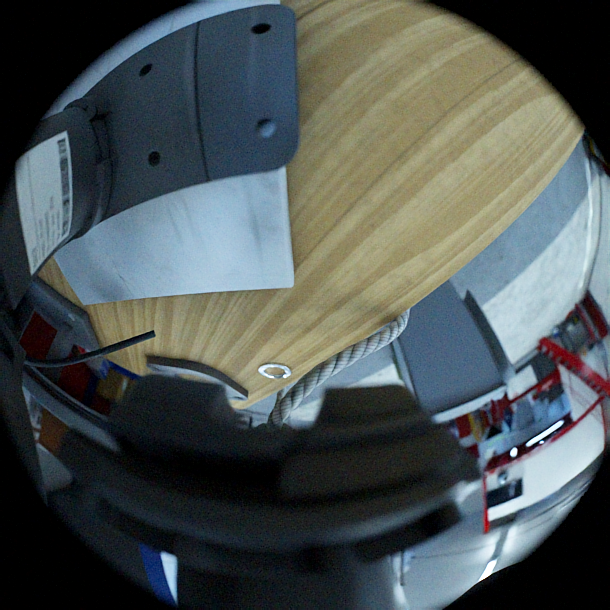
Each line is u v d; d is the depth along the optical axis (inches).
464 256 4.01
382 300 5.05
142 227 2.76
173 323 5.44
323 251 3.98
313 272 4.36
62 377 13.25
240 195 2.67
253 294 4.75
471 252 3.91
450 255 4.02
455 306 36.39
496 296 56.00
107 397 26.86
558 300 59.95
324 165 2.76
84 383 21.24
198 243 3.19
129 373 31.05
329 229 3.63
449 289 39.44
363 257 4.11
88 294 3.70
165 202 2.53
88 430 5.24
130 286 3.72
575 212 21.92
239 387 8.66
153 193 2.06
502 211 2.99
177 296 4.65
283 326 5.66
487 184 2.62
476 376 26.49
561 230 30.43
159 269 3.49
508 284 51.54
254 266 3.65
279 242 3.32
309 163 2.73
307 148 2.54
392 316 5.54
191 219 2.84
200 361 7.14
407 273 4.42
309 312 5.28
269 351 6.60
